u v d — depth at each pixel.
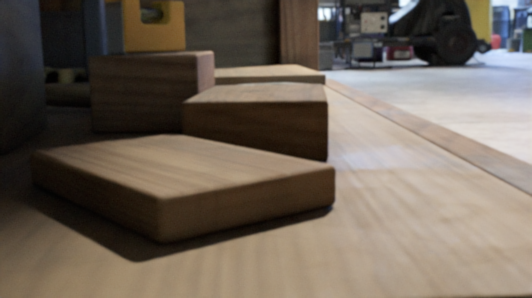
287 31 1.476
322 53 6.117
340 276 0.204
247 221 0.259
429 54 6.530
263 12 1.555
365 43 6.125
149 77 0.526
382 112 0.650
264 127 0.393
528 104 2.763
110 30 0.547
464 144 0.449
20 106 0.480
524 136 1.895
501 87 3.691
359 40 6.431
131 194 0.249
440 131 0.512
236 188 0.253
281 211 0.269
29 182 0.353
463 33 6.458
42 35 1.230
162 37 0.579
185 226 0.241
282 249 0.232
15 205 0.303
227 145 0.344
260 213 0.262
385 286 0.195
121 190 0.256
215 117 0.395
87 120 0.631
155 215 0.236
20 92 0.482
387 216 0.272
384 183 0.333
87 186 0.283
